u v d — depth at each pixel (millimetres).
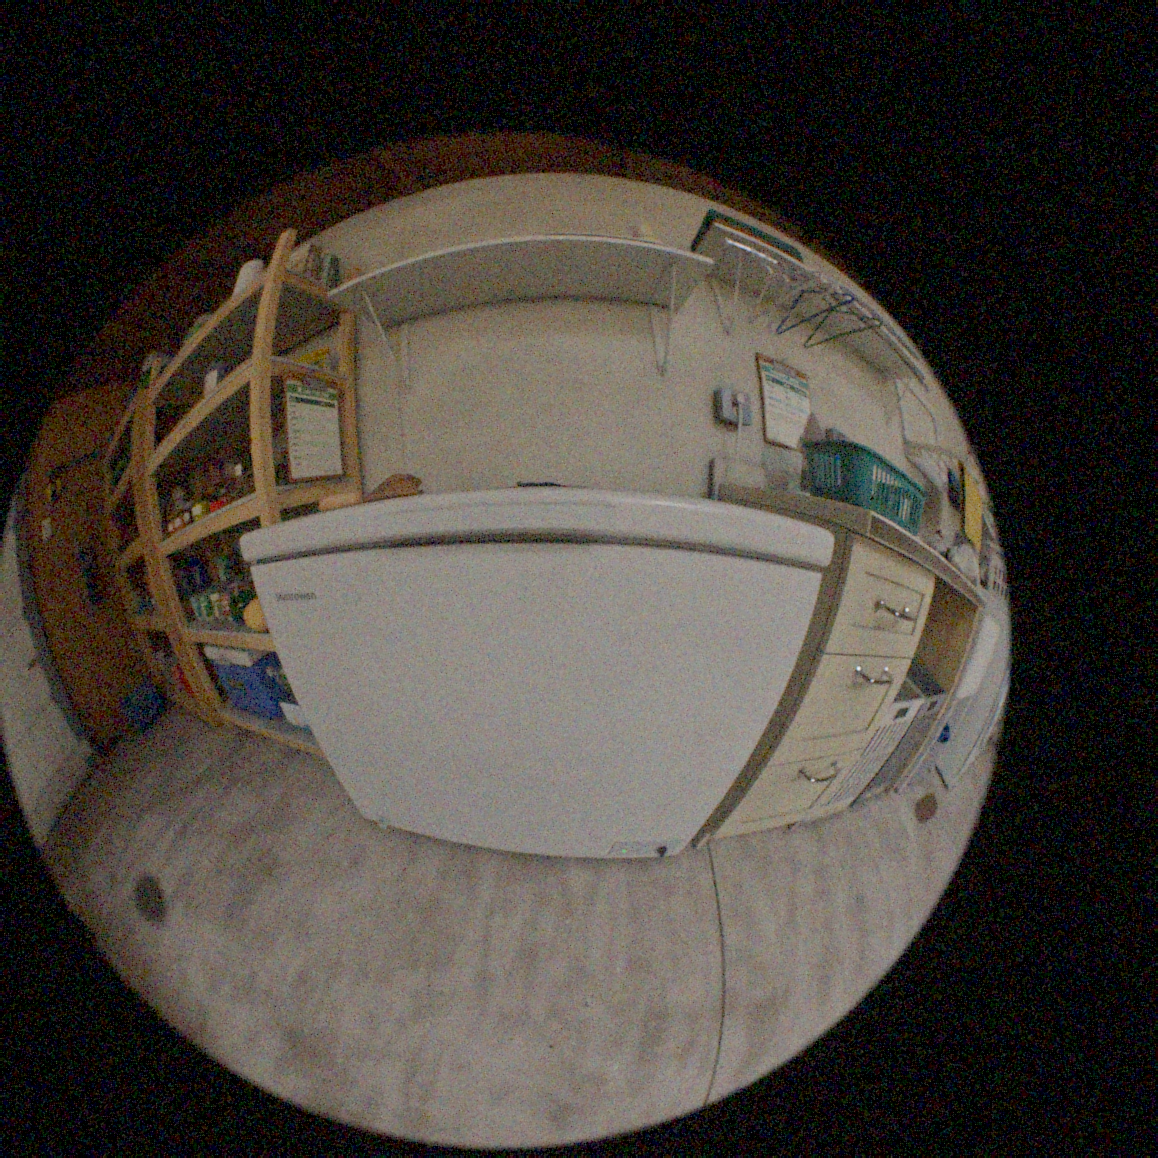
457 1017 310
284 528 380
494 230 364
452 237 389
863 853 332
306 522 370
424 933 510
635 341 546
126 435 485
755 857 548
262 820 738
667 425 657
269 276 212
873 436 356
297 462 584
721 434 622
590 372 629
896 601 230
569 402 688
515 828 631
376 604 415
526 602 373
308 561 403
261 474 501
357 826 784
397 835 769
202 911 359
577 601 360
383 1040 219
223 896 444
